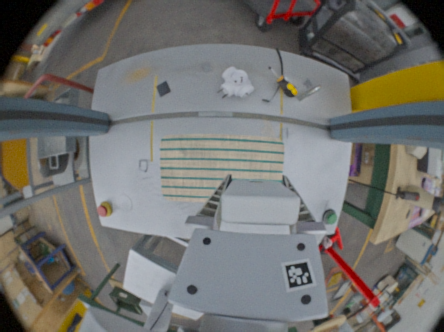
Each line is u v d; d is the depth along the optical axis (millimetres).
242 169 383
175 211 410
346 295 1853
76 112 200
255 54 307
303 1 488
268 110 349
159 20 776
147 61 298
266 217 103
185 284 69
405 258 1835
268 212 102
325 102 341
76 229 1324
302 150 376
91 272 1540
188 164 377
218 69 318
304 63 310
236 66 317
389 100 204
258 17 718
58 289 855
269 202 101
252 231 431
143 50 878
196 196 398
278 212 101
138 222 417
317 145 373
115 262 1439
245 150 372
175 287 67
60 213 1264
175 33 852
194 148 367
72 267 1415
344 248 1466
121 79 305
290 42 899
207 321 53
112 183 384
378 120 180
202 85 329
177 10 749
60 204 1229
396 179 302
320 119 354
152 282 522
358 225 1390
